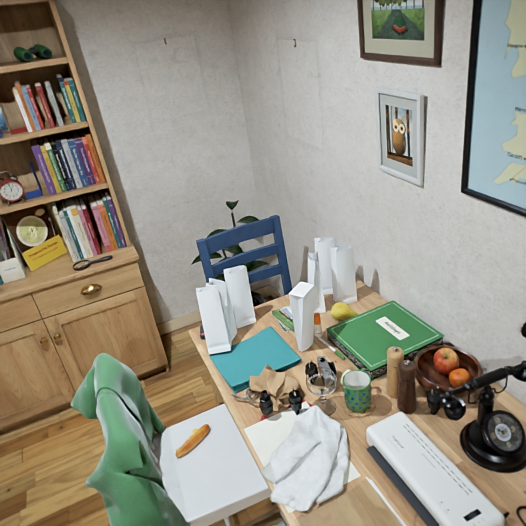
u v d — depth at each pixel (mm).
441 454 1215
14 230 2330
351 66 1686
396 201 1687
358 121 1748
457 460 1268
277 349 1711
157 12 2386
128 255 2418
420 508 1136
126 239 2484
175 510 1419
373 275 1993
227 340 1735
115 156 2576
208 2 2462
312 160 2172
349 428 1398
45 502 2176
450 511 1089
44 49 2059
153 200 2757
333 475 1259
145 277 2932
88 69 2363
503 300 1373
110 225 2433
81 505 2137
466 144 1294
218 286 1715
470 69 1204
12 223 2322
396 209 1701
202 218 2927
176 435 1821
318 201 2244
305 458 1307
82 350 2525
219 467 1675
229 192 2931
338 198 2060
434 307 1680
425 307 1729
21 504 2187
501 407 1397
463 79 1259
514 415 1368
